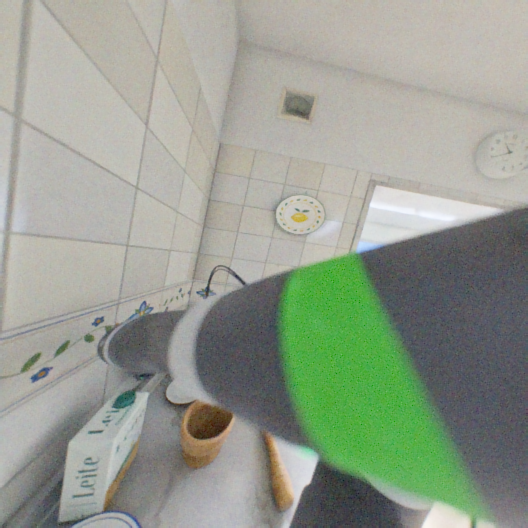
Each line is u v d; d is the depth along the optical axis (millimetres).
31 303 195
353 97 655
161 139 335
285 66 624
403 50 569
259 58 615
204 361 82
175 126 366
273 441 388
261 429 65
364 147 680
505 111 707
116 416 282
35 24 152
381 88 659
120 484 300
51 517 255
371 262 59
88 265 250
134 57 246
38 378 220
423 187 711
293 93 637
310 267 83
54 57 168
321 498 189
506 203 748
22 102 155
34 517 238
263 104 633
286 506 290
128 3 222
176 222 461
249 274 697
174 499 291
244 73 616
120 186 271
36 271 193
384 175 693
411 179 710
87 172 221
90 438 246
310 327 53
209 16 404
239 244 679
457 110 691
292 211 674
